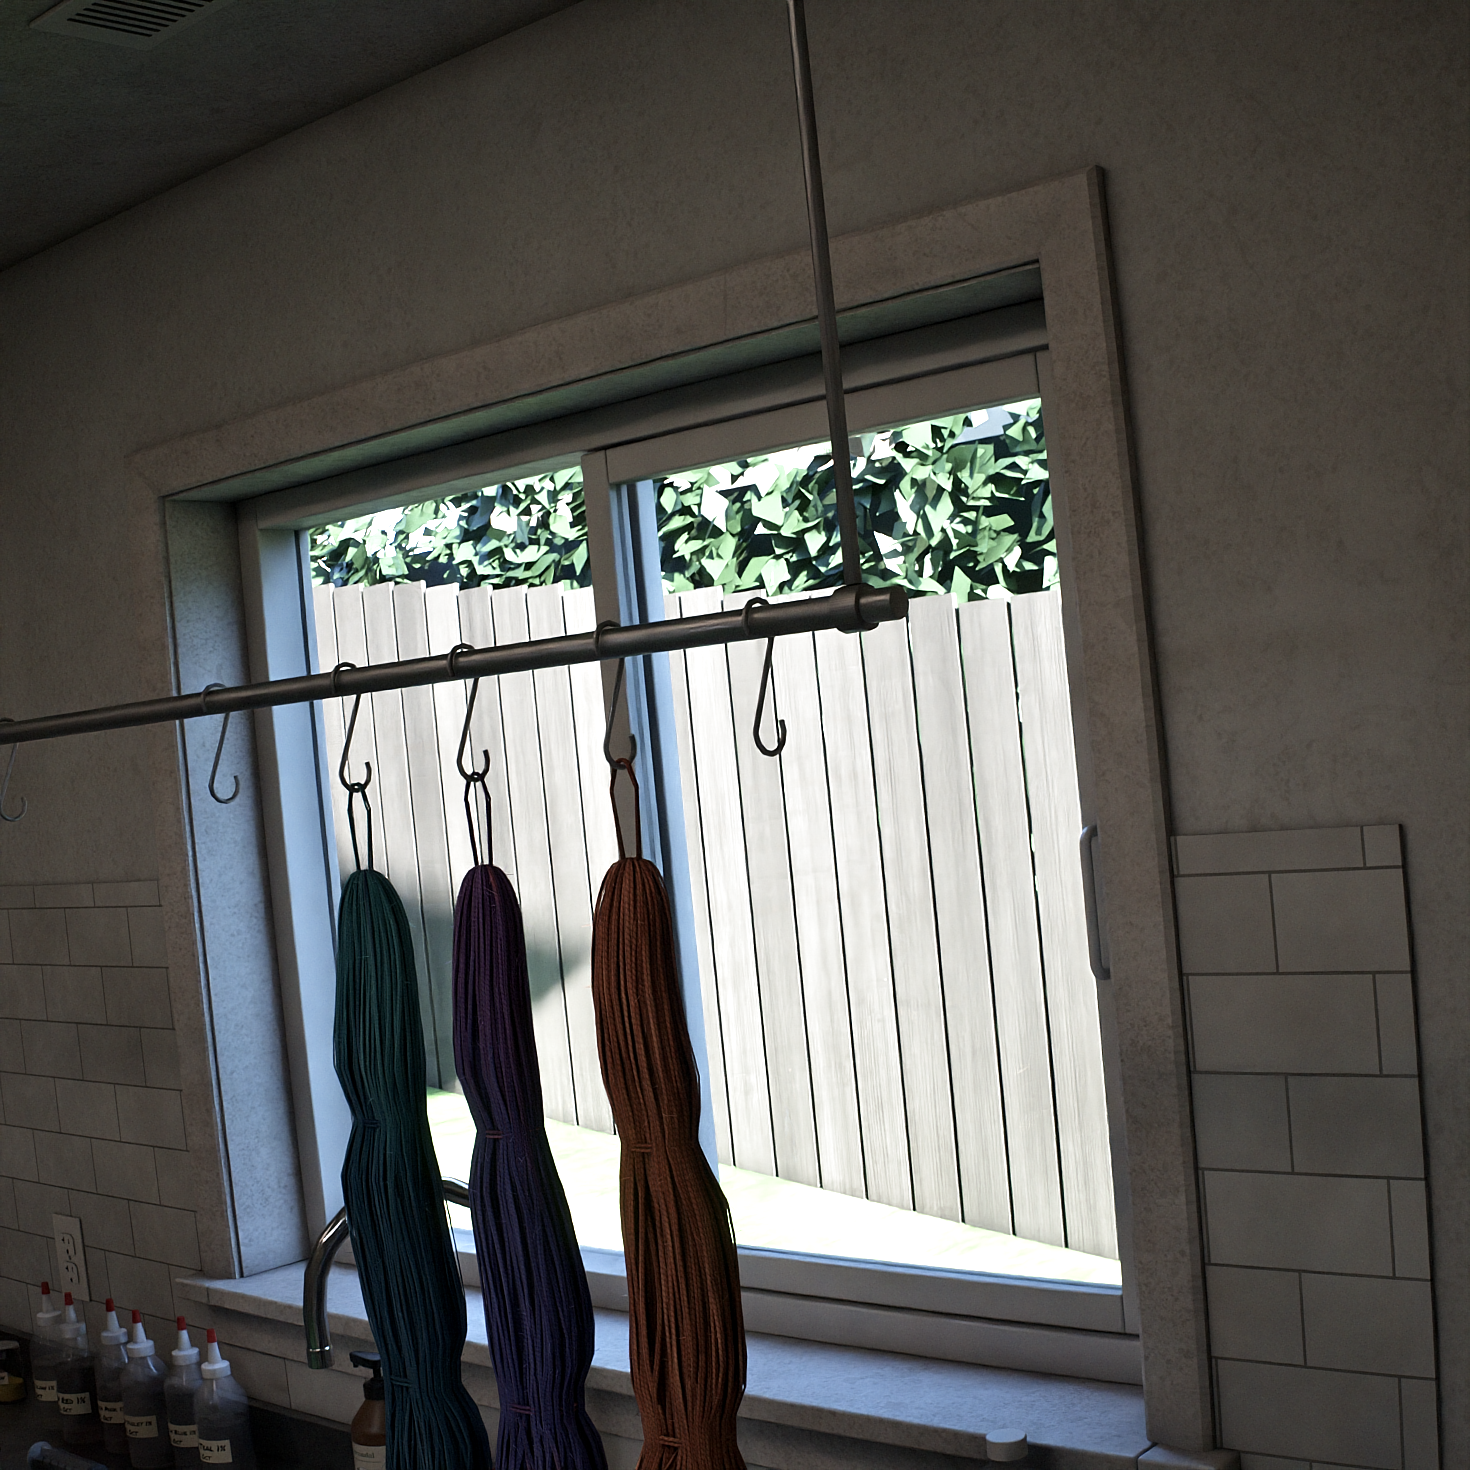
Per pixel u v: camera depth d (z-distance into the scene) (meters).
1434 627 1.344
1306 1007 1.414
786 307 1.676
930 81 1.582
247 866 2.345
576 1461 1.274
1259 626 1.429
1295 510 1.405
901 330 1.735
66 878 2.482
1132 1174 1.508
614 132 1.806
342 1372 2.166
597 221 1.825
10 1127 2.612
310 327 2.103
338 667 1.383
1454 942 1.346
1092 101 1.489
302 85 1.966
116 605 2.371
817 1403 1.685
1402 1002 1.366
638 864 1.213
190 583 2.313
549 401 1.919
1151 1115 1.491
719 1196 1.209
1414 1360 1.369
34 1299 2.608
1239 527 1.434
